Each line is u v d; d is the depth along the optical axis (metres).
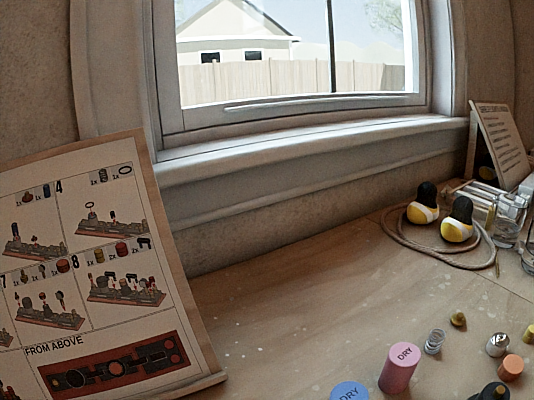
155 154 0.444
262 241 0.601
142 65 0.379
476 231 0.590
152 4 0.426
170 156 0.474
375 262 0.538
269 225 0.598
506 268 0.456
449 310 0.395
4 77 0.282
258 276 0.527
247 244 0.585
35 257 0.270
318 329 0.402
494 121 0.818
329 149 0.549
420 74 0.828
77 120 0.352
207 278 0.527
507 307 0.366
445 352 0.323
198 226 0.521
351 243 0.606
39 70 0.310
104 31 0.330
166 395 0.281
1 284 0.242
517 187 0.768
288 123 0.636
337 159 0.613
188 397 0.301
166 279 0.329
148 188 0.344
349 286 0.484
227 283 0.512
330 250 0.589
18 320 0.242
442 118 0.785
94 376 0.265
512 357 0.259
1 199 0.262
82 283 0.288
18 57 0.284
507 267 0.458
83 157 0.318
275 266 0.552
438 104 0.864
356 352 0.355
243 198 0.537
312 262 0.556
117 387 0.272
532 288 0.386
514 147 0.869
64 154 0.308
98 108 0.364
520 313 0.344
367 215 0.715
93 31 0.321
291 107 0.636
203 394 0.306
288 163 0.554
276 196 0.569
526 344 0.285
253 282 0.512
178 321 0.322
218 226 0.541
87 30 0.315
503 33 0.984
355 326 0.399
